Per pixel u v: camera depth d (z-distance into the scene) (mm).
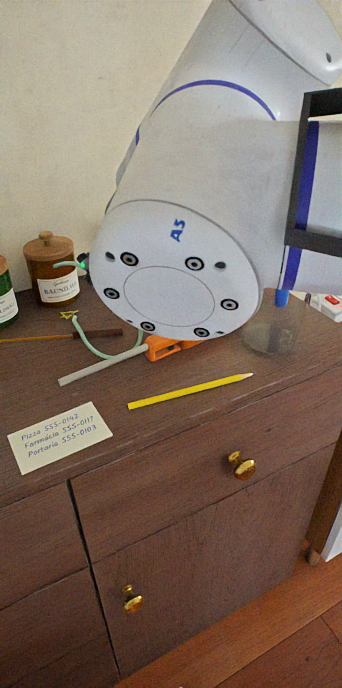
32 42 553
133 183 224
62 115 615
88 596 583
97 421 473
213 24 270
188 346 568
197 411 480
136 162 241
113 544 541
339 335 588
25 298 704
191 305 234
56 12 547
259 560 818
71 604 573
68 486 470
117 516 511
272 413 549
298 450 642
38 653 604
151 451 473
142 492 508
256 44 255
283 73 262
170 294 230
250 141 224
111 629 675
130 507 513
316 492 767
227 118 242
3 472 421
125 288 235
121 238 207
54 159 642
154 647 808
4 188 631
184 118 244
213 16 270
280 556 863
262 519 718
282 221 219
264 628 995
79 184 679
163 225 197
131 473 478
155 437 463
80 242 732
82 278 755
